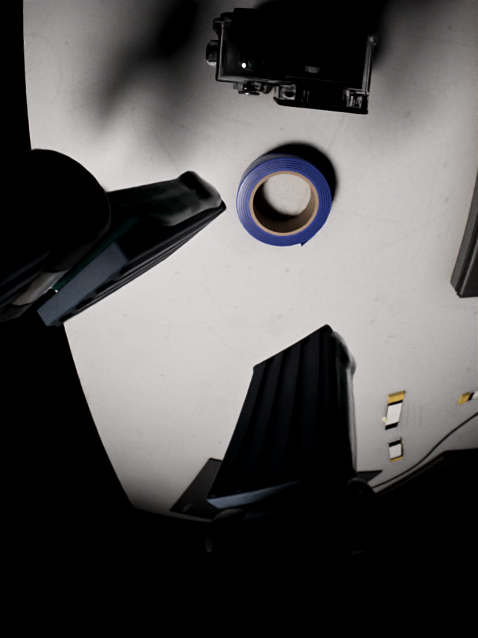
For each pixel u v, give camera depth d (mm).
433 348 194
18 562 278
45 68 223
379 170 186
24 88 1057
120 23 206
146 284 236
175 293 232
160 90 208
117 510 405
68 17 213
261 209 207
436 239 183
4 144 1117
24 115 1075
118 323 250
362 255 196
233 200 210
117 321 250
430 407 202
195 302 229
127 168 222
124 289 241
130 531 448
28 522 473
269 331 221
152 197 54
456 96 167
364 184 189
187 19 196
